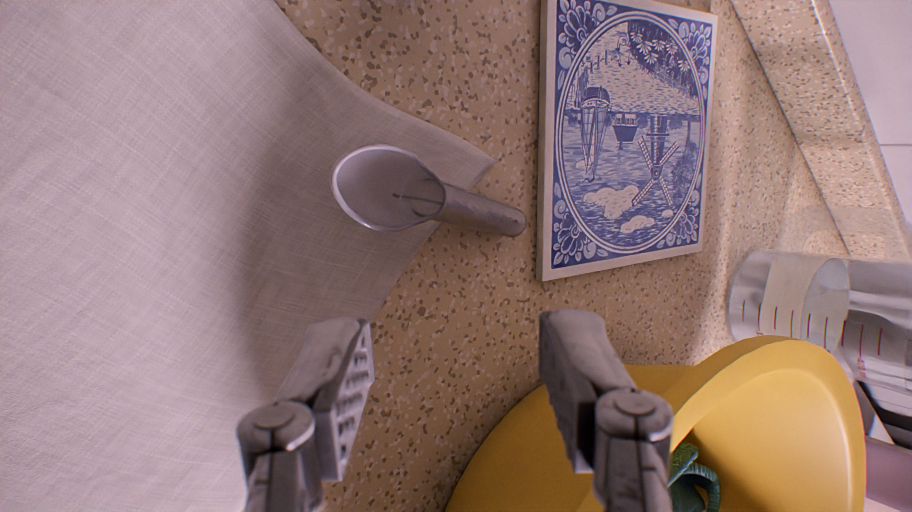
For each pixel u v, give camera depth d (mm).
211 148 217
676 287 409
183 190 212
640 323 390
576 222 331
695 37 372
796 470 377
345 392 109
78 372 202
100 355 205
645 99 352
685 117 378
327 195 247
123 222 204
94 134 195
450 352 298
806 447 365
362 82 249
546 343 125
